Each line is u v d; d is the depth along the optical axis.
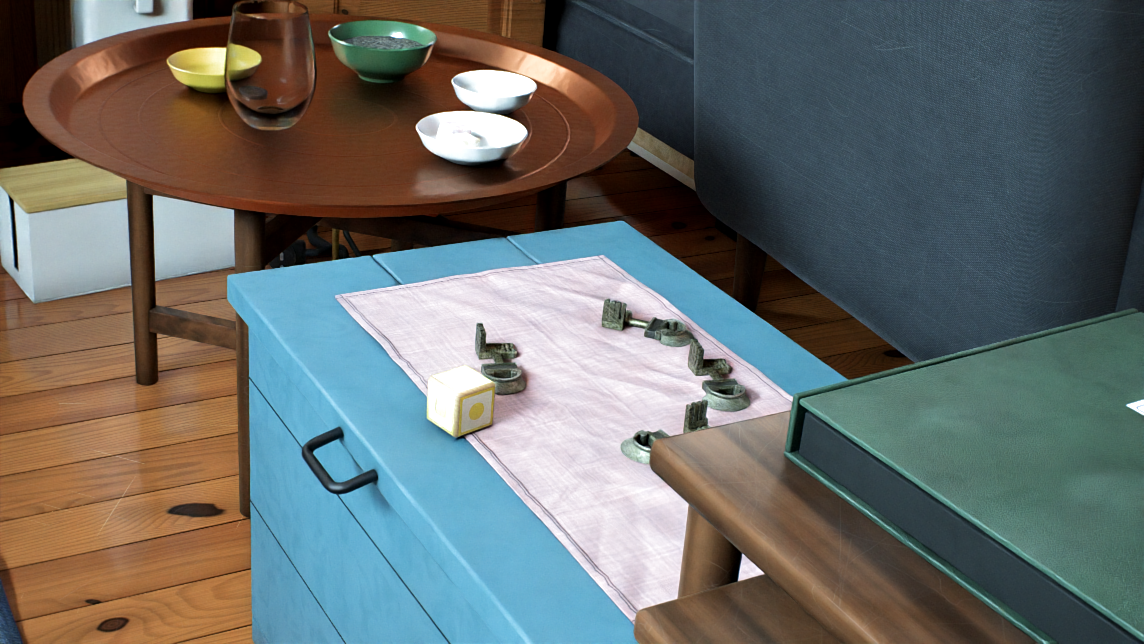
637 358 1.184
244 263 1.472
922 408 0.732
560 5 2.594
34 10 2.447
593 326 1.229
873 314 1.720
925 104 1.548
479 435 1.061
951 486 0.669
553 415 1.092
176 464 1.676
